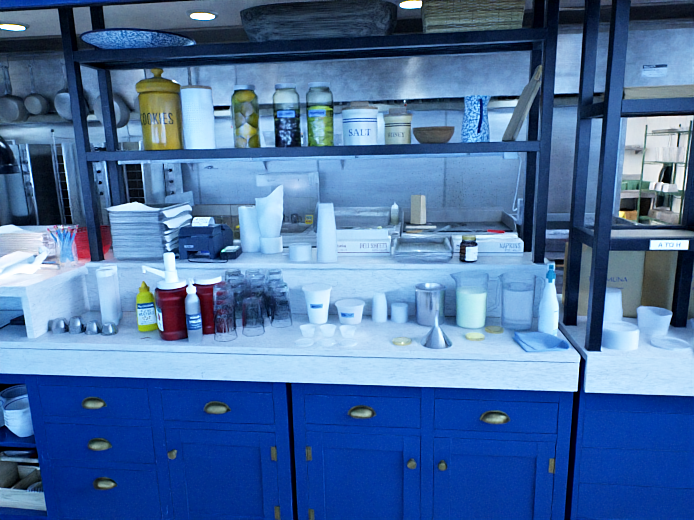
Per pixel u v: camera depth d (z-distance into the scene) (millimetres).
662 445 1770
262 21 1970
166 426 1979
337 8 1919
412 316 2118
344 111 2080
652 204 7731
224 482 2010
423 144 1992
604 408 1767
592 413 1776
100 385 1975
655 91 1577
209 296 1925
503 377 1739
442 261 2087
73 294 2188
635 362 1671
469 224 4638
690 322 1972
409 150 2003
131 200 5072
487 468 1864
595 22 1740
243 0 2715
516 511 1887
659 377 1672
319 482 1950
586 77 1779
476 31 1886
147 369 1895
